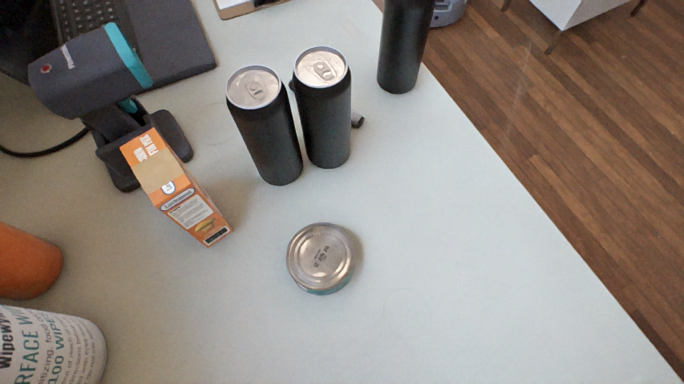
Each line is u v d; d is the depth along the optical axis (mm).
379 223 475
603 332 418
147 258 459
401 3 419
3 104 562
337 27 624
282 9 643
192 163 515
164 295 440
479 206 484
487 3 1890
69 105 375
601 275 1304
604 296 434
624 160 1497
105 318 429
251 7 641
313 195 493
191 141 531
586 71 1695
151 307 434
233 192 496
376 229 472
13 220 482
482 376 400
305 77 365
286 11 641
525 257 455
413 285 442
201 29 603
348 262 419
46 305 436
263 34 618
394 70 510
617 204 1417
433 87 568
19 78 468
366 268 451
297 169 480
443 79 1683
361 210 483
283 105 365
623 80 1671
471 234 468
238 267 453
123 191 491
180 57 576
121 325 426
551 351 410
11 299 423
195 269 452
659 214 1398
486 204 485
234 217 481
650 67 1701
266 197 492
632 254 1334
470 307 430
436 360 407
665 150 1515
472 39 1786
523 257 455
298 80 366
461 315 427
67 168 514
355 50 601
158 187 342
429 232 469
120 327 425
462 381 398
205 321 427
